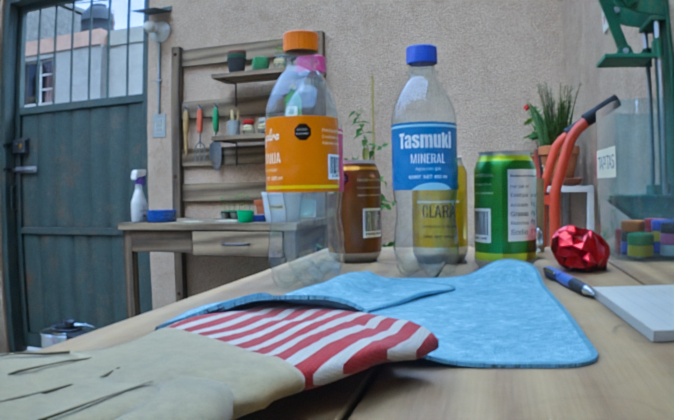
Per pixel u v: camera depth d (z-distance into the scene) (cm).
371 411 22.2
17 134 323.9
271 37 270.3
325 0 263.4
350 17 260.6
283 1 268.4
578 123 128.6
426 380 25.7
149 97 287.4
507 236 57.2
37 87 320.4
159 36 283.0
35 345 324.3
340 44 262.1
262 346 23.7
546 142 197.7
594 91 172.9
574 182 177.7
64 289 318.5
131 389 17.2
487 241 58.3
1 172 316.8
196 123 280.9
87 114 312.5
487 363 27.1
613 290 41.9
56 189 318.2
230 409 17.7
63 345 31.6
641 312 34.0
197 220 251.1
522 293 44.9
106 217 310.0
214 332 25.6
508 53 243.7
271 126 50.5
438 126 55.2
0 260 316.6
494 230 57.7
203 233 227.7
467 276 53.4
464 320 36.4
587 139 189.9
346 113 262.1
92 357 20.7
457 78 249.5
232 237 224.6
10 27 316.5
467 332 33.4
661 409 20.2
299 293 43.2
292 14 267.5
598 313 37.6
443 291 46.2
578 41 198.2
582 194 203.8
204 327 26.6
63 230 316.0
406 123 55.8
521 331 33.1
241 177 275.5
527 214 57.4
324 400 23.5
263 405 19.1
